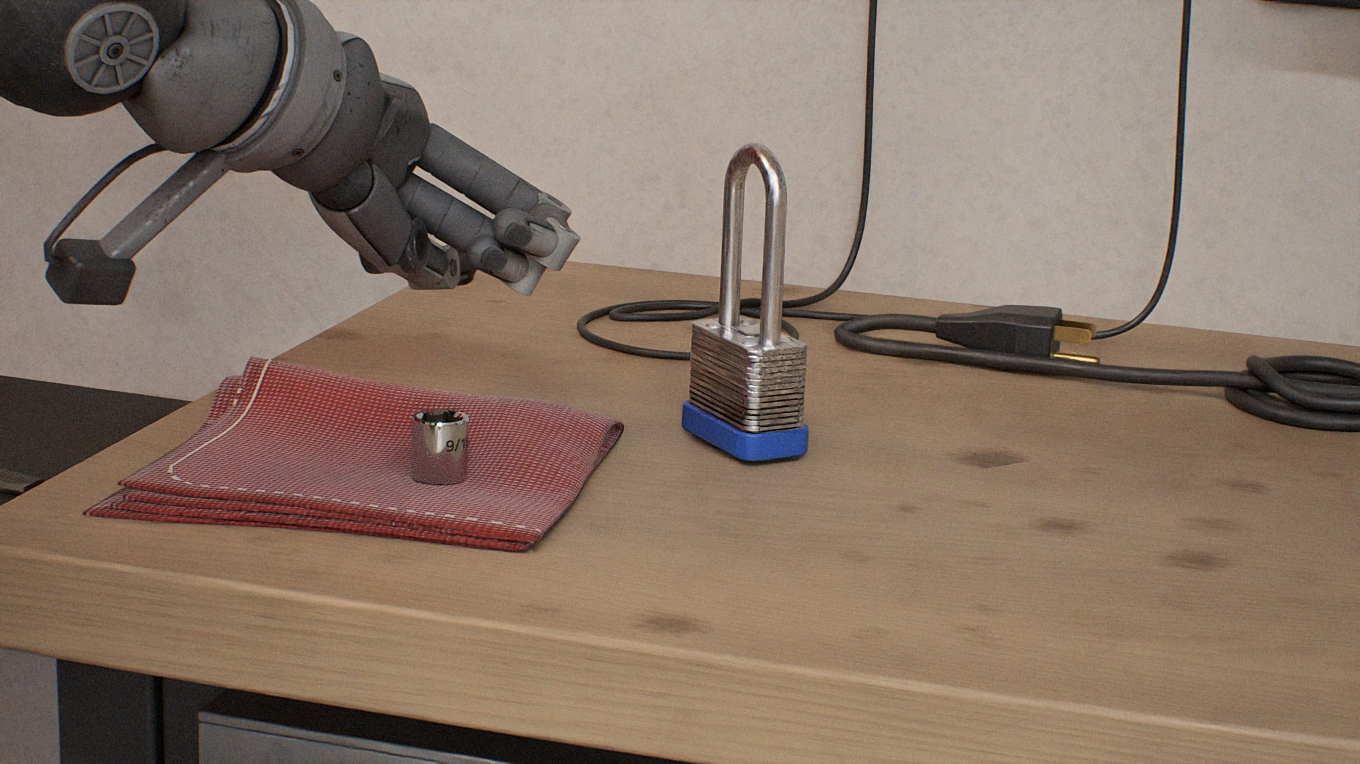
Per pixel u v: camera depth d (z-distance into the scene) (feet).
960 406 3.740
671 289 4.336
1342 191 4.126
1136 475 3.458
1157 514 3.305
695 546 3.131
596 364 3.882
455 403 3.473
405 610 2.900
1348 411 3.683
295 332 4.707
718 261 4.450
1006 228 4.296
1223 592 3.037
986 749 2.738
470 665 2.888
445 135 3.508
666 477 3.381
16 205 4.814
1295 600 3.018
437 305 4.181
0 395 4.360
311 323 4.694
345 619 2.920
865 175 4.289
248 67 3.017
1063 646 2.858
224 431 3.406
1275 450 3.588
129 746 3.239
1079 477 3.441
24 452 4.074
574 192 4.496
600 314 4.140
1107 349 4.072
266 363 3.546
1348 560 3.158
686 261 4.466
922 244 4.343
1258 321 4.211
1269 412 3.714
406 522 3.121
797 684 2.783
